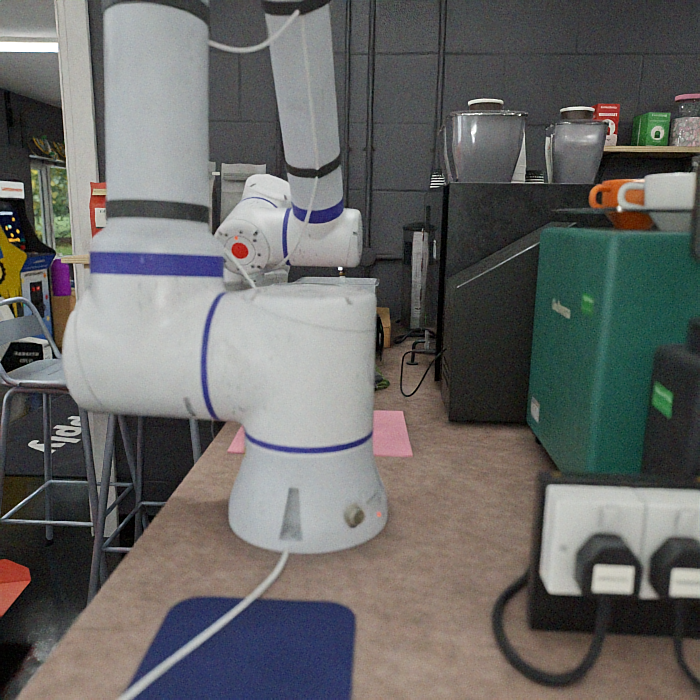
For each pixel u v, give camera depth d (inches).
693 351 25.29
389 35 85.43
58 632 78.39
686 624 23.12
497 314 44.85
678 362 25.33
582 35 84.31
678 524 20.88
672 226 31.03
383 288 92.16
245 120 88.48
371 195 89.65
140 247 28.07
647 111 85.76
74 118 88.74
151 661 21.43
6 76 207.75
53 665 21.33
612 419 30.31
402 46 85.62
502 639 22.48
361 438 29.65
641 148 79.23
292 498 29.17
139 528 90.84
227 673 20.93
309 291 29.92
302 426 28.18
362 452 29.87
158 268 28.29
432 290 59.54
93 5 86.50
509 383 45.79
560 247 36.49
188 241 28.87
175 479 99.65
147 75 28.04
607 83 85.31
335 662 21.52
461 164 55.99
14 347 206.66
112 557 95.37
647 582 21.49
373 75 85.89
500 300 44.65
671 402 25.64
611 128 80.52
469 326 45.12
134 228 28.59
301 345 27.46
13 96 234.92
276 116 87.46
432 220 61.89
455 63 85.72
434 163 87.72
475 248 52.53
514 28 84.53
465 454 40.75
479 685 20.74
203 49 29.64
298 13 32.27
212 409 29.31
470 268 49.59
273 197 46.23
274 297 27.66
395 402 51.79
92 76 88.32
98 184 87.45
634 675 21.35
